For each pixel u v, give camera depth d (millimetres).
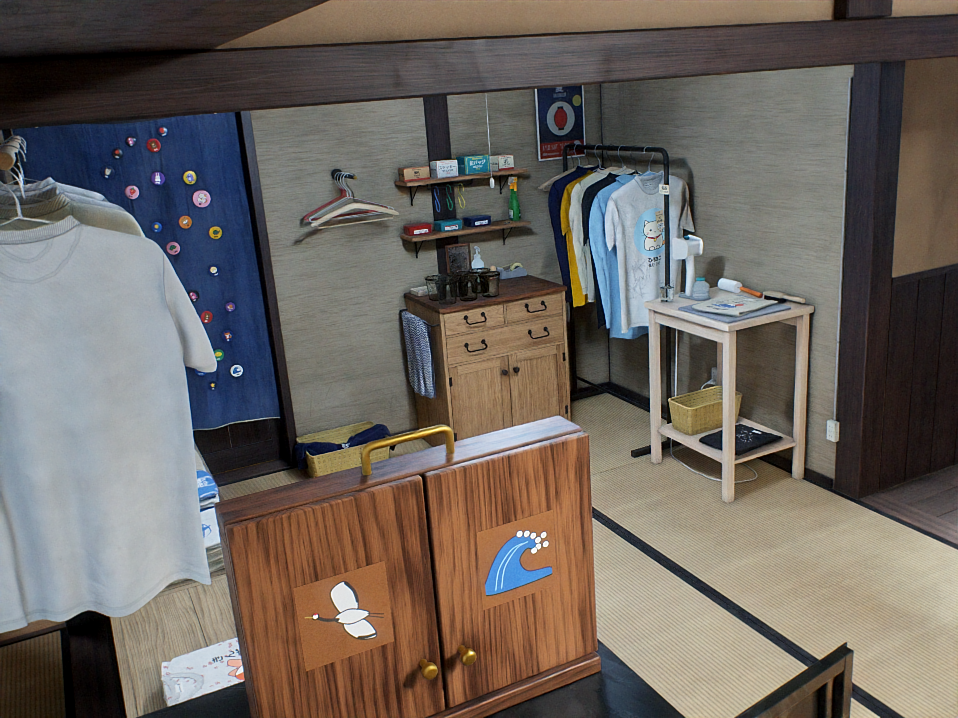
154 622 2258
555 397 4524
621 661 1139
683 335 4509
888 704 2497
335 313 4365
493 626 1036
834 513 3579
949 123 3406
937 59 3298
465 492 976
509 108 4530
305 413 4415
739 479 3939
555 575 1060
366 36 1183
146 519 1634
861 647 2748
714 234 4151
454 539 984
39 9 580
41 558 1569
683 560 3316
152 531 1652
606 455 4297
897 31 1571
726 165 3990
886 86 3206
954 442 3878
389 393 4597
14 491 1546
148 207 3858
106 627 3163
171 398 1610
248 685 957
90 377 1507
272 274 4177
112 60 1031
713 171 4074
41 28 697
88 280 1484
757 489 3833
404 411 4660
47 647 3069
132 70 1043
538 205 4735
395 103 4257
